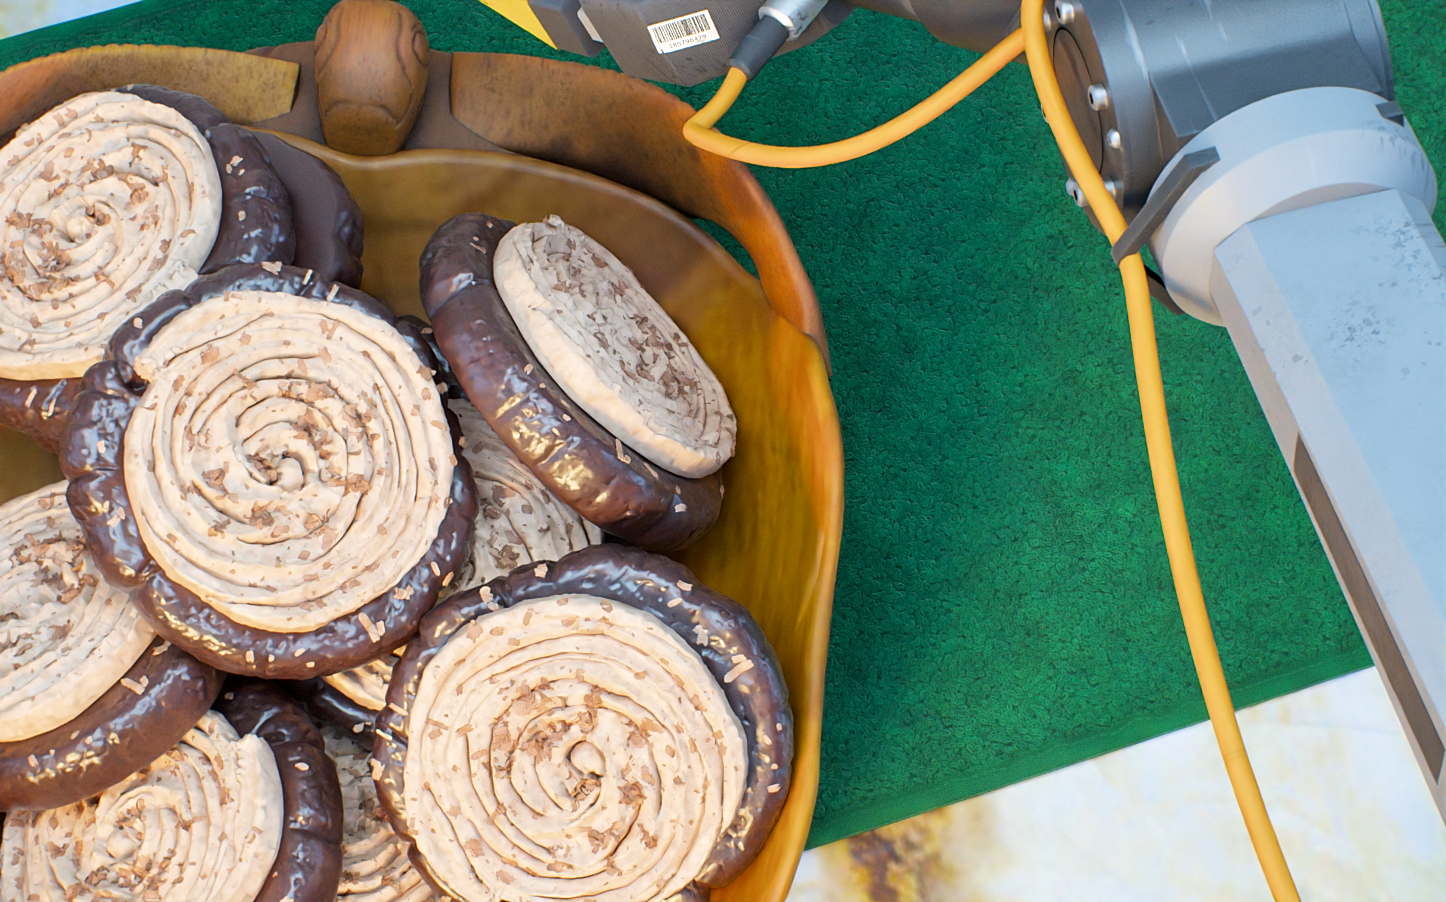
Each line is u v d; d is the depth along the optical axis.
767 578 0.973
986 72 0.761
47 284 0.949
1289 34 0.689
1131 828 1.018
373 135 1.002
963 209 1.076
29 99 0.997
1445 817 0.613
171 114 0.961
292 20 1.090
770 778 0.915
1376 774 1.026
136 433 0.897
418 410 0.921
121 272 0.941
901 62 1.092
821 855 1.013
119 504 0.901
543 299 0.928
